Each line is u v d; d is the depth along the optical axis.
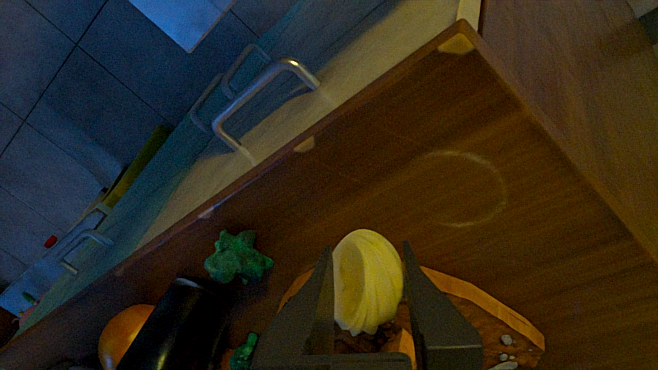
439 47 0.271
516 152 0.299
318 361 0.198
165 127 1.463
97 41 1.328
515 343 0.389
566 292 0.361
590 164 0.339
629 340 0.377
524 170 0.305
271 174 0.360
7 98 1.554
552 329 0.390
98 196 1.682
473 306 0.374
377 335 0.402
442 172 0.321
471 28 0.274
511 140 0.294
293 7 1.028
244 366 0.496
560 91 0.364
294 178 0.357
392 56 0.332
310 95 0.424
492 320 0.378
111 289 0.522
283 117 0.443
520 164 0.303
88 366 0.595
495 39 0.314
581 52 0.468
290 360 0.201
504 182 0.314
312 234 0.390
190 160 0.666
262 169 0.363
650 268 0.329
